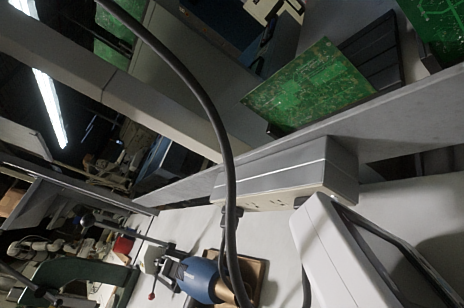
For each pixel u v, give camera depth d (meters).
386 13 0.396
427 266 0.184
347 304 0.102
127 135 8.115
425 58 0.248
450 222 0.207
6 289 5.068
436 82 0.138
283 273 0.333
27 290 0.714
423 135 0.180
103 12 0.657
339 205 0.158
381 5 0.440
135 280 0.861
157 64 0.741
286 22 0.871
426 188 0.235
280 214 0.398
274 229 0.392
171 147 1.191
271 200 0.265
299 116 0.429
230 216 0.140
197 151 0.492
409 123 0.173
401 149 0.203
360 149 0.220
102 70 0.380
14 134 0.406
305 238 0.136
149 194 0.735
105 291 1.136
